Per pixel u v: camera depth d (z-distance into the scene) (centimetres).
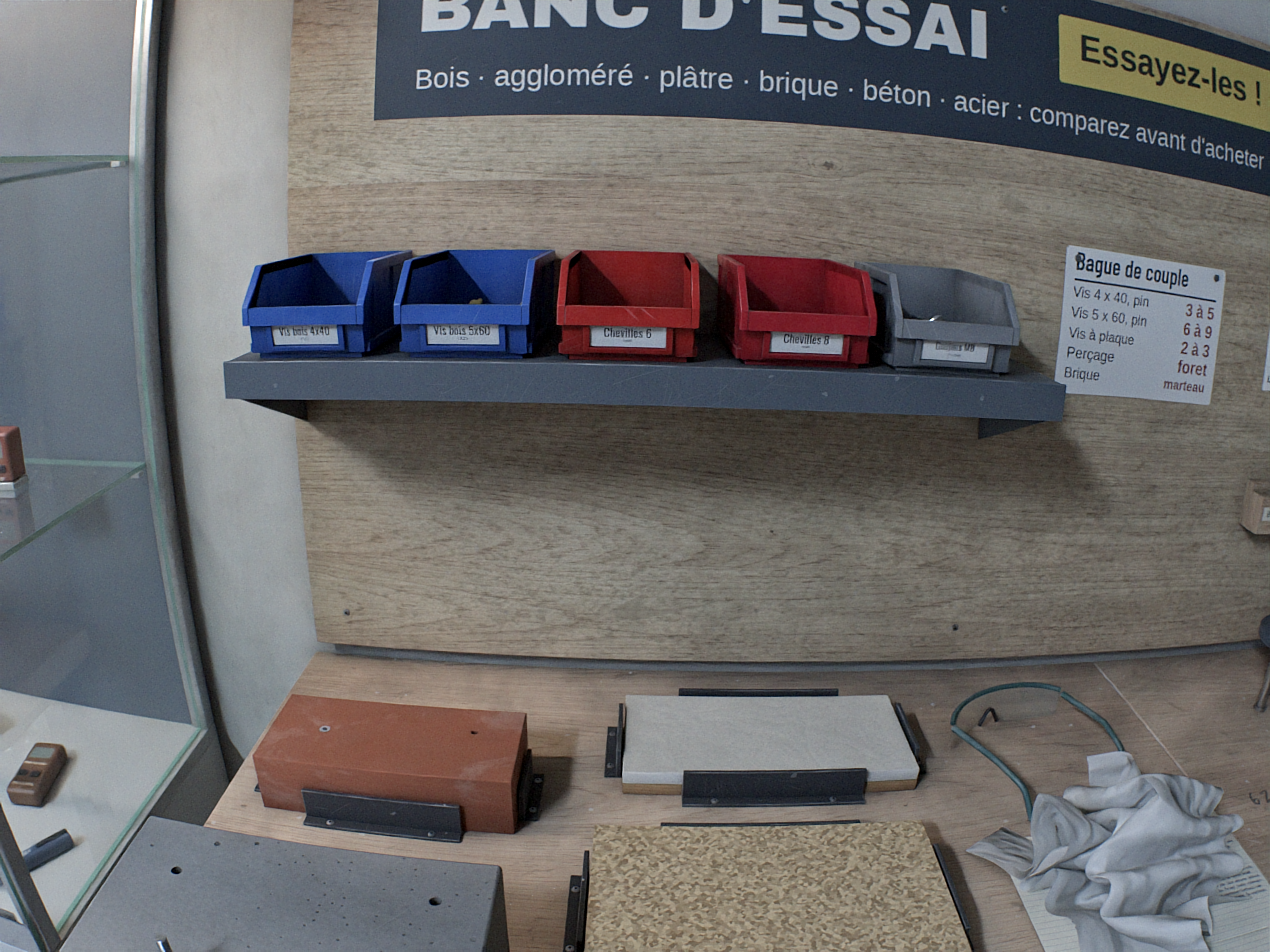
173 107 79.9
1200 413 85.4
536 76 77.5
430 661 95.9
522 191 80.6
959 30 75.2
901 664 96.4
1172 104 76.0
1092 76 75.7
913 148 78.8
